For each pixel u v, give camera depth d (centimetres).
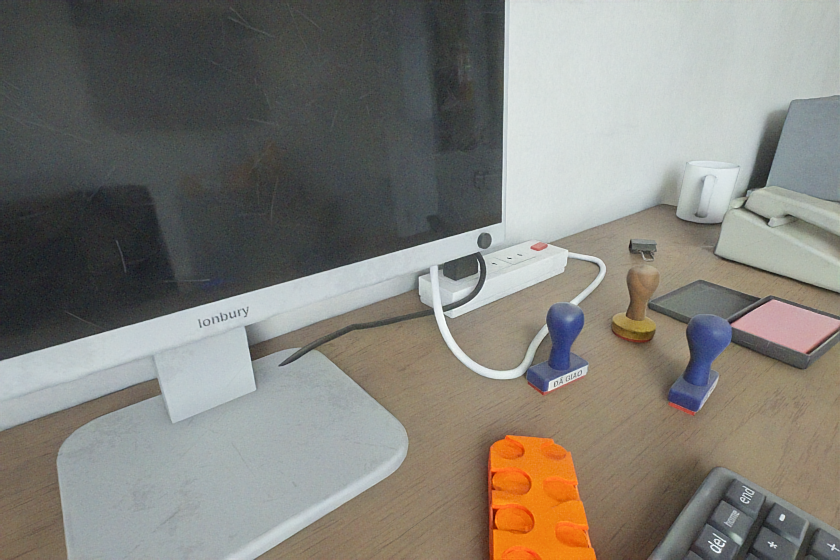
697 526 23.8
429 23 28.3
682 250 67.2
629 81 72.2
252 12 22.0
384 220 29.7
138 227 21.1
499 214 36.7
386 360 41.5
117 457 29.4
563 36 59.3
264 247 25.1
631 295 43.8
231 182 23.2
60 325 20.2
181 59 20.6
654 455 30.9
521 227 66.2
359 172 27.7
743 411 34.9
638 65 72.4
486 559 24.3
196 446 30.3
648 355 42.0
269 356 40.0
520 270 53.3
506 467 27.6
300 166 25.3
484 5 30.6
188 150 21.7
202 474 28.1
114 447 30.2
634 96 74.5
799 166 107.1
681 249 67.6
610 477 29.2
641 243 65.3
